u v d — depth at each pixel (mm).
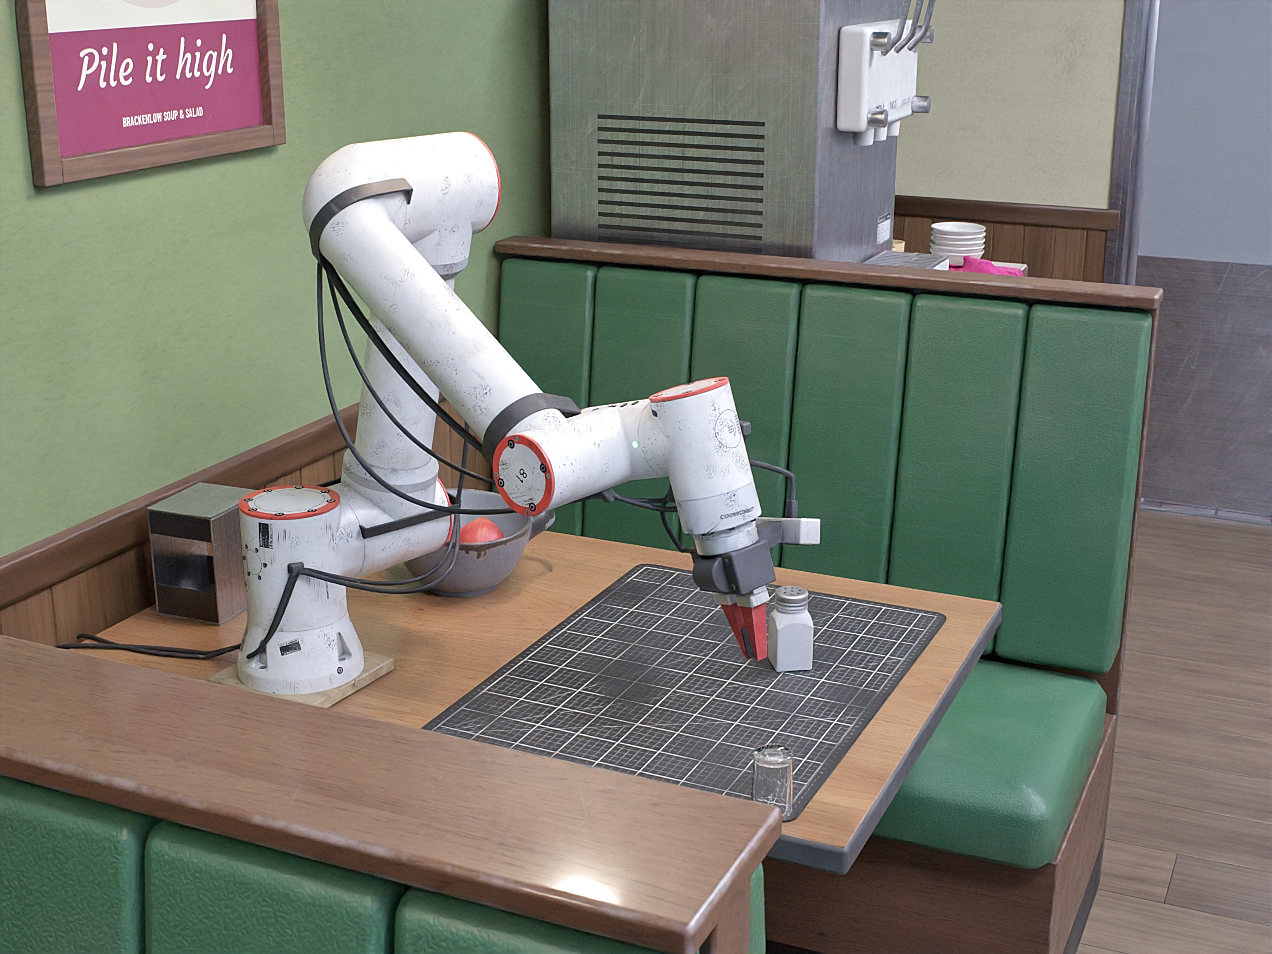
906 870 2420
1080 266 4673
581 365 2923
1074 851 2476
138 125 2079
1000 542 2665
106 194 2050
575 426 1585
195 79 2167
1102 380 2556
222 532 2103
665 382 2861
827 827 1640
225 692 1168
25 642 1250
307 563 1868
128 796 1042
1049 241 4690
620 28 2885
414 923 969
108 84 2020
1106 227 4605
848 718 1866
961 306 2630
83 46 1972
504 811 1009
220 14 2195
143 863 1065
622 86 2915
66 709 1141
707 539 1587
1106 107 4524
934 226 3656
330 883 997
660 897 917
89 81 1989
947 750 2400
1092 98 4533
